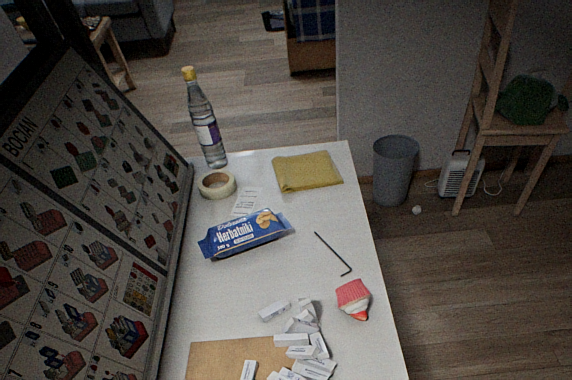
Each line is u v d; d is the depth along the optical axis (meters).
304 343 0.612
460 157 1.821
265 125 2.566
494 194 2.001
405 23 1.499
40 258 0.494
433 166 2.084
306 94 2.796
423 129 1.892
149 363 0.601
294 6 2.621
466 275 1.685
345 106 1.756
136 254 0.659
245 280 0.715
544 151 1.598
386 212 1.967
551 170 2.092
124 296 0.601
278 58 3.214
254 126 2.567
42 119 0.573
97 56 0.752
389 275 1.712
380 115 1.809
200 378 0.594
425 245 1.810
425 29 1.523
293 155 0.943
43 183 0.536
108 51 3.541
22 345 0.437
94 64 0.731
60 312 0.493
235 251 0.736
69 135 0.611
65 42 0.677
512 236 1.812
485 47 1.516
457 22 1.513
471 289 1.638
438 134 1.923
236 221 0.711
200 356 0.617
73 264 0.536
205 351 0.622
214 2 4.229
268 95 2.823
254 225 0.714
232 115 2.675
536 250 1.749
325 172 0.891
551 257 1.719
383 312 0.653
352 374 0.587
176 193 0.838
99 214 0.612
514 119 1.512
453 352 1.462
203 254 0.719
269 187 0.882
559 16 1.529
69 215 0.558
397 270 1.727
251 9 4.013
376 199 1.995
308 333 0.615
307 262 0.733
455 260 1.742
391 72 1.649
